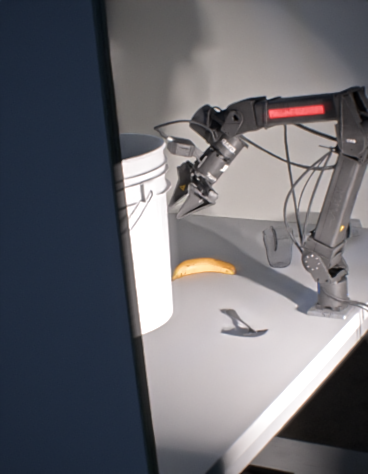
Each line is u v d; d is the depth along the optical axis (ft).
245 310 6.321
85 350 3.922
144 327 6.104
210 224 8.261
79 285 3.823
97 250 3.716
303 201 7.972
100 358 3.892
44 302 3.956
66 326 3.934
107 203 3.616
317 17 7.373
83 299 3.836
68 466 4.216
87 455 4.125
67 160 3.651
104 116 3.498
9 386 4.245
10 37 3.607
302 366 5.424
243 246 7.602
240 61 7.855
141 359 3.860
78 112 3.551
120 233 3.651
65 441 4.170
